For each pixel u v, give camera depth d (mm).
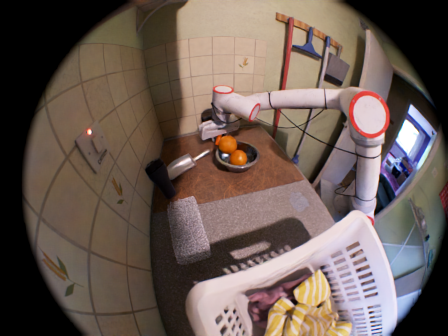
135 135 346
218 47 387
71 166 91
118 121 237
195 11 178
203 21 244
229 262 311
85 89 80
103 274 108
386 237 840
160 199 427
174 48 329
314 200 438
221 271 295
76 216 93
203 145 634
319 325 121
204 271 292
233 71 511
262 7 189
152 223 369
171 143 655
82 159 119
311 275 228
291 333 122
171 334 155
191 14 190
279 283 268
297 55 456
